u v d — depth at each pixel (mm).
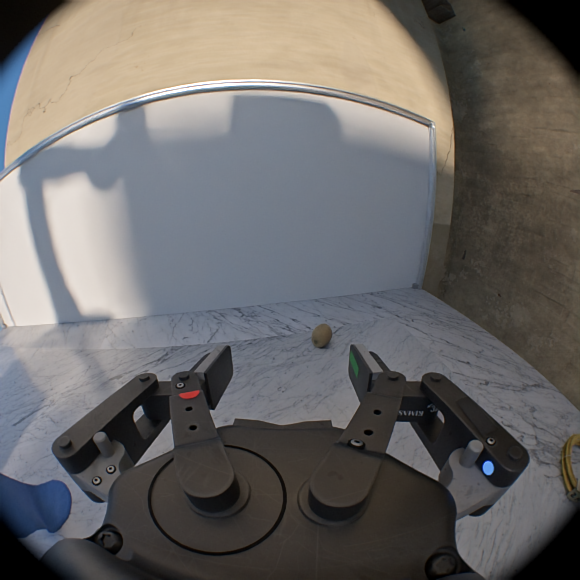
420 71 393
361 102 420
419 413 67
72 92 218
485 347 370
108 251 452
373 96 439
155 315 589
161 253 494
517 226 503
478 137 544
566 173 197
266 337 472
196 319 543
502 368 296
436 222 662
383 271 658
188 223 481
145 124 346
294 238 556
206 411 54
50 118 224
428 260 724
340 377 355
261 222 521
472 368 322
